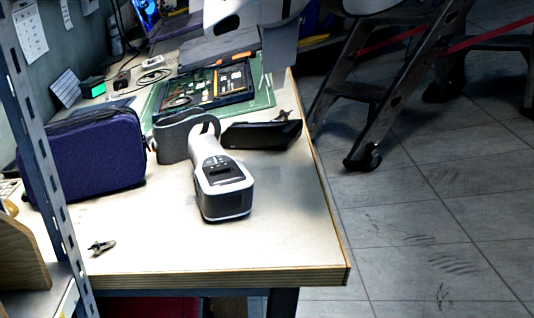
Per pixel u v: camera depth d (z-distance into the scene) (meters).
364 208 1.615
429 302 1.206
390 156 1.836
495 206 1.424
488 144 1.692
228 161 0.562
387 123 1.704
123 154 0.669
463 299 1.185
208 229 0.545
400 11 1.678
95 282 0.556
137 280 0.526
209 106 0.892
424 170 1.687
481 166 1.602
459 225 1.404
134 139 0.650
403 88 1.622
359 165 1.810
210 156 0.587
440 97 2.037
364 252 1.432
